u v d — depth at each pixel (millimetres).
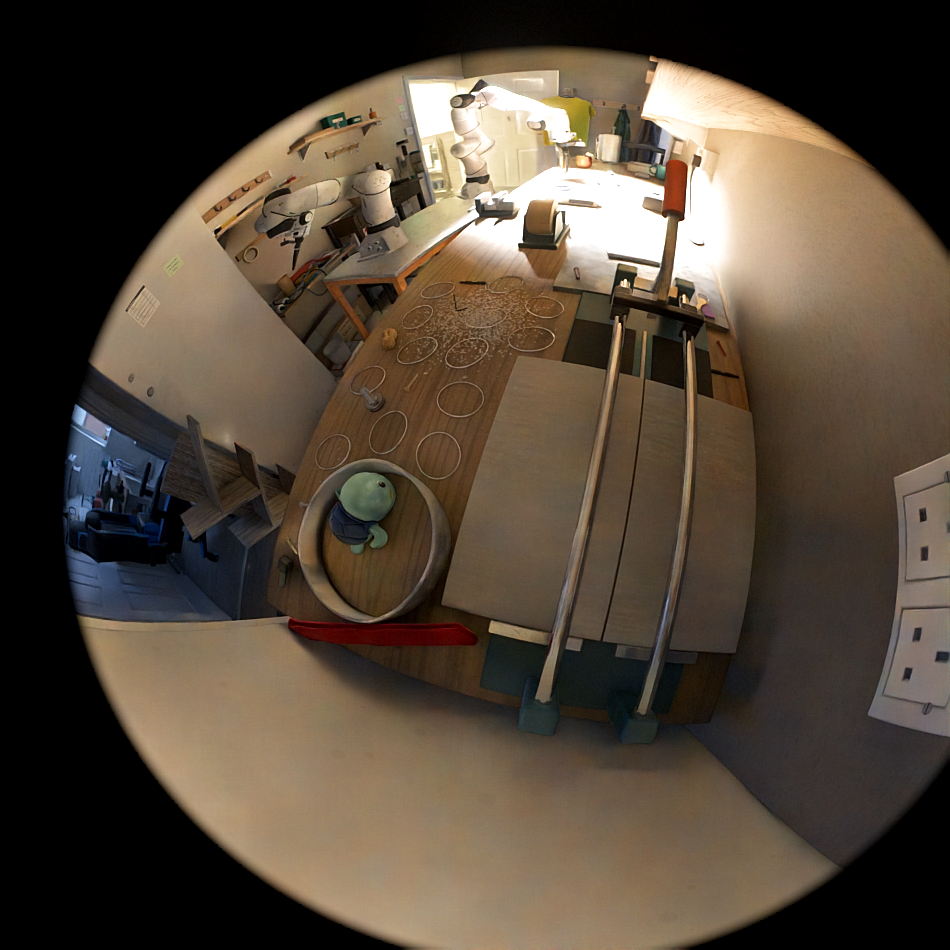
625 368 321
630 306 263
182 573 1035
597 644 254
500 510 270
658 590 252
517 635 240
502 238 438
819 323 173
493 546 262
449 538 288
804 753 102
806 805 61
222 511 590
